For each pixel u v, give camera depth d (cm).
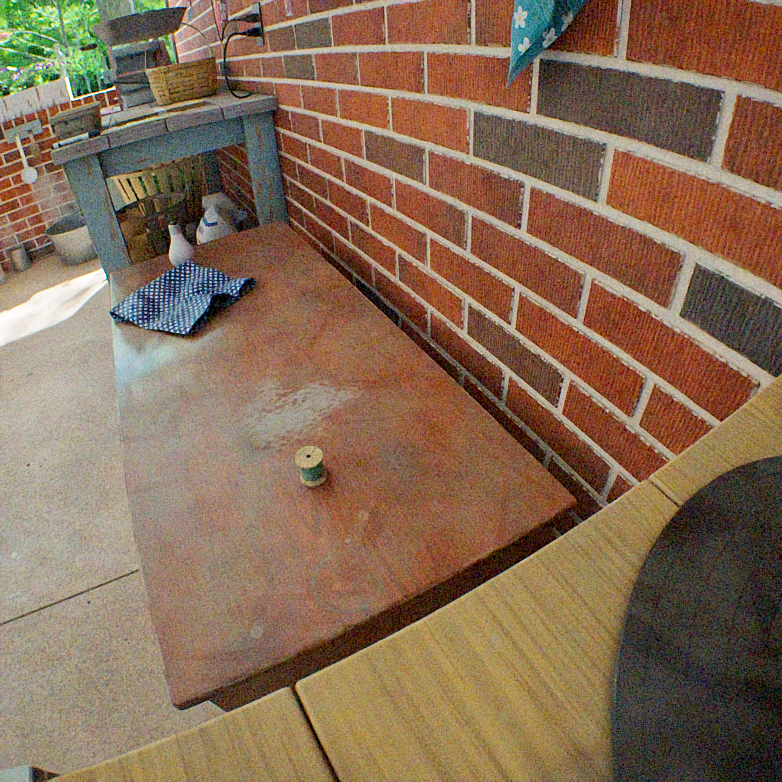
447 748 14.5
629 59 32.9
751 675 14.5
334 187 100.7
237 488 54.1
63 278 226.3
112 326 84.0
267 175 130.5
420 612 50.7
